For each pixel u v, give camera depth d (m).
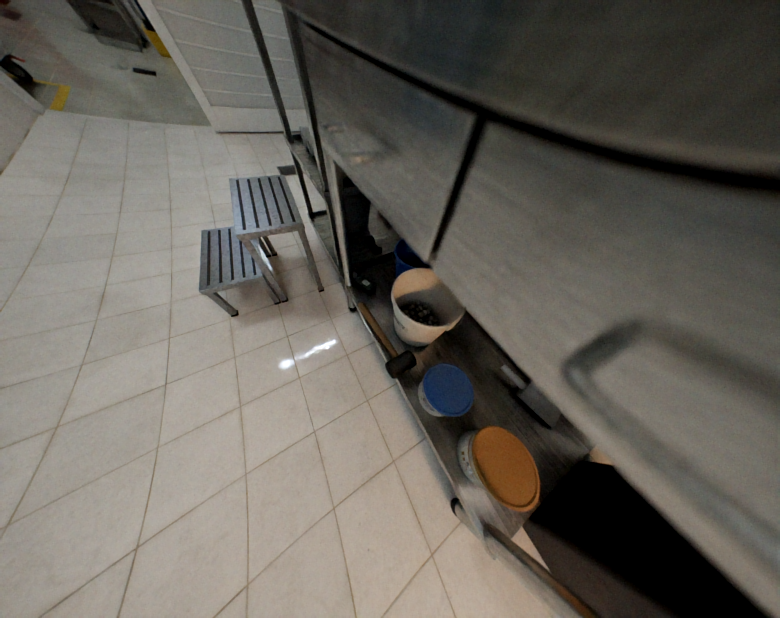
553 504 0.554
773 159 0.062
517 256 0.126
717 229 0.073
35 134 1.606
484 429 0.450
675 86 0.068
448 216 0.176
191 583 0.528
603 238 0.092
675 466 0.076
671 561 0.372
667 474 0.076
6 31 2.552
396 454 0.668
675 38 0.067
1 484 0.622
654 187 0.078
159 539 0.561
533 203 0.109
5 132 1.490
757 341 0.076
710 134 0.066
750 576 0.106
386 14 0.147
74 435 0.670
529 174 0.106
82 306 0.904
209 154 1.794
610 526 0.447
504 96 0.100
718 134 0.065
